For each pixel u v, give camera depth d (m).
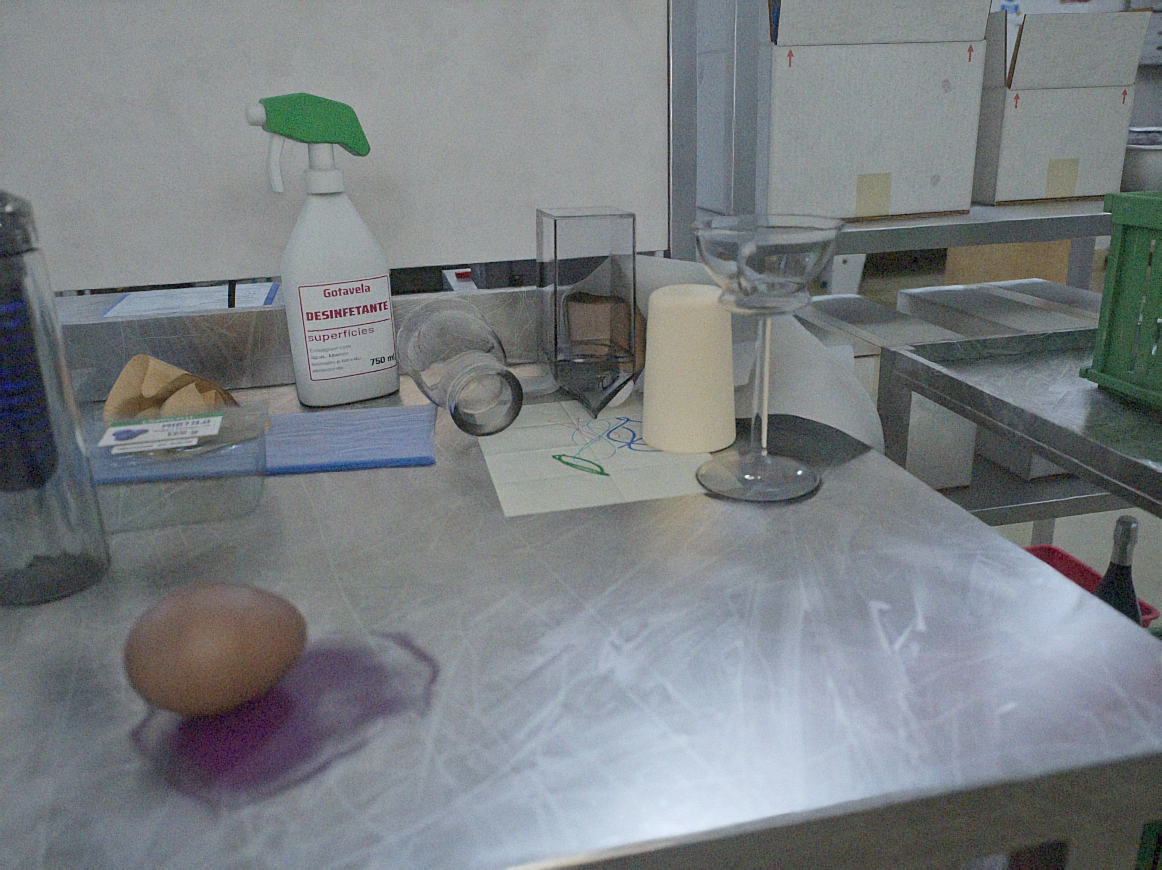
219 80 0.895
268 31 0.891
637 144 0.996
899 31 1.146
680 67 0.975
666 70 0.978
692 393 0.706
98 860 0.347
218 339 0.918
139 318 0.897
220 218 0.934
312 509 0.646
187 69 0.887
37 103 0.870
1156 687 0.423
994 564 0.537
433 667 0.458
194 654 0.396
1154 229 0.749
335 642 0.483
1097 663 0.442
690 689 0.434
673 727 0.408
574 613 0.502
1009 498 1.346
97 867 0.343
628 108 0.983
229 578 0.554
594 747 0.397
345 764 0.393
